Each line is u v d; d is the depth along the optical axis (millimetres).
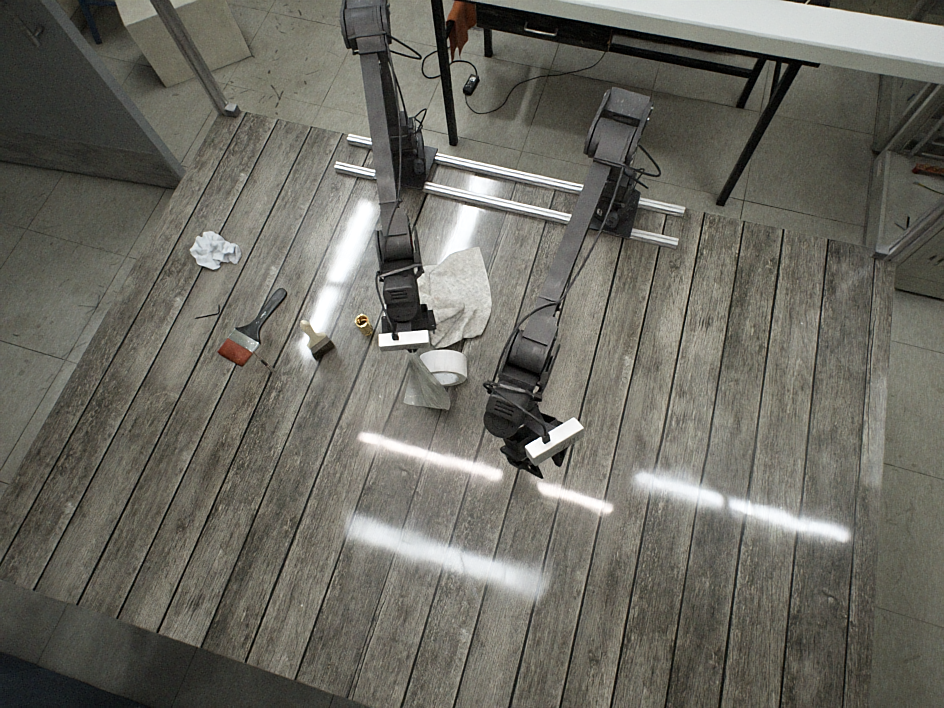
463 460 1410
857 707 1207
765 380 1455
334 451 1428
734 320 1514
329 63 2806
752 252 1581
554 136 2613
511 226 1635
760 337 1495
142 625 1305
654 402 1445
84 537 1376
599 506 1362
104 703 1740
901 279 2224
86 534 1378
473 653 1263
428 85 2739
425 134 2640
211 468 1423
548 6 458
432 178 1700
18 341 2343
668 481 1377
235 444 1442
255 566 1340
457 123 2656
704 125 2607
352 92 2739
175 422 1467
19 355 2322
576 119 2642
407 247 1136
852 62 430
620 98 1095
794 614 1270
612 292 1553
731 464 1386
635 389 1458
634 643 1260
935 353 2203
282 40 2868
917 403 2139
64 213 2551
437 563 1330
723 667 1239
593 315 1532
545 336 971
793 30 430
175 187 2550
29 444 2193
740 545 1322
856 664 1234
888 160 2376
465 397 1465
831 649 1245
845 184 2475
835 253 1572
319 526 1367
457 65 2777
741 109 2631
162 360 1527
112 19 2952
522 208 1630
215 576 1336
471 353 1506
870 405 1425
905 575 1940
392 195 1142
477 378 1481
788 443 1399
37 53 1958
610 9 446
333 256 1619
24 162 2617
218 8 2591
